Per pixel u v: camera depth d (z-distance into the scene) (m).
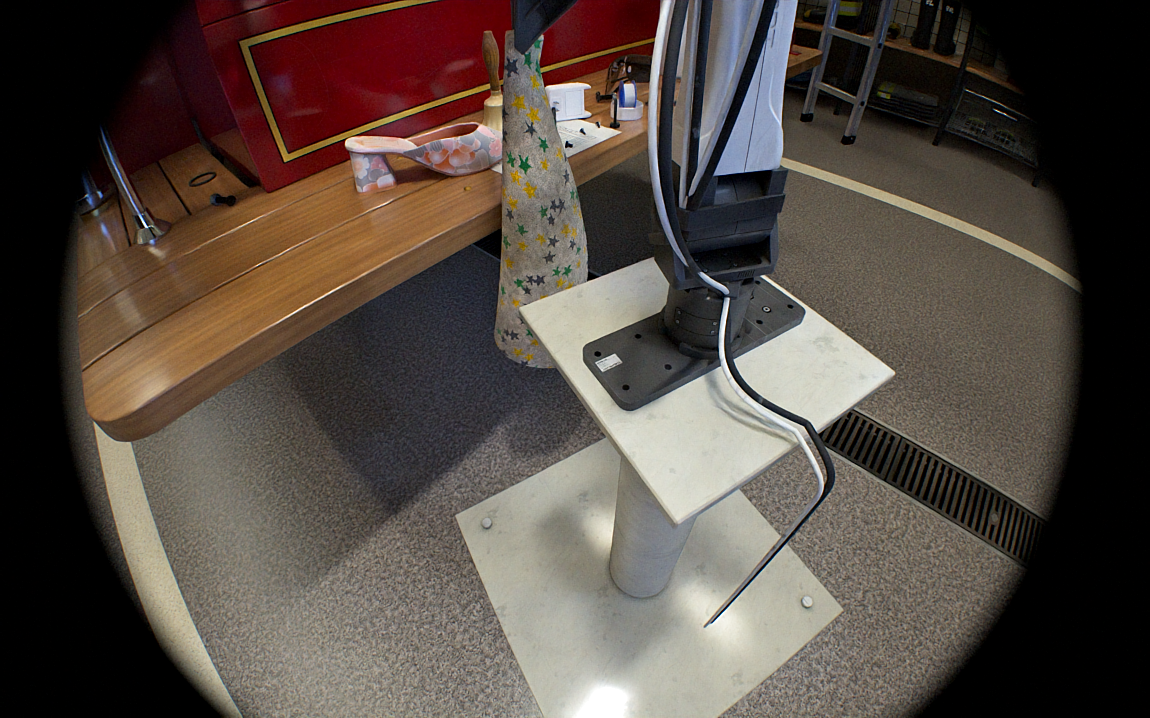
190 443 1.005
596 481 0.915
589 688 0.656
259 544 0.834
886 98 2.377
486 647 0.712
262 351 0.425
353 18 0.601
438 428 1.033
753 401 0.334
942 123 2.146
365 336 1.261
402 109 0.731
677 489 0.287
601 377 0.344
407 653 0.704
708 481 0.290
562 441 0.999
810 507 0.302
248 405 1.089
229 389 1.129
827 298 1.323
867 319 1.253
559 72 0.947
